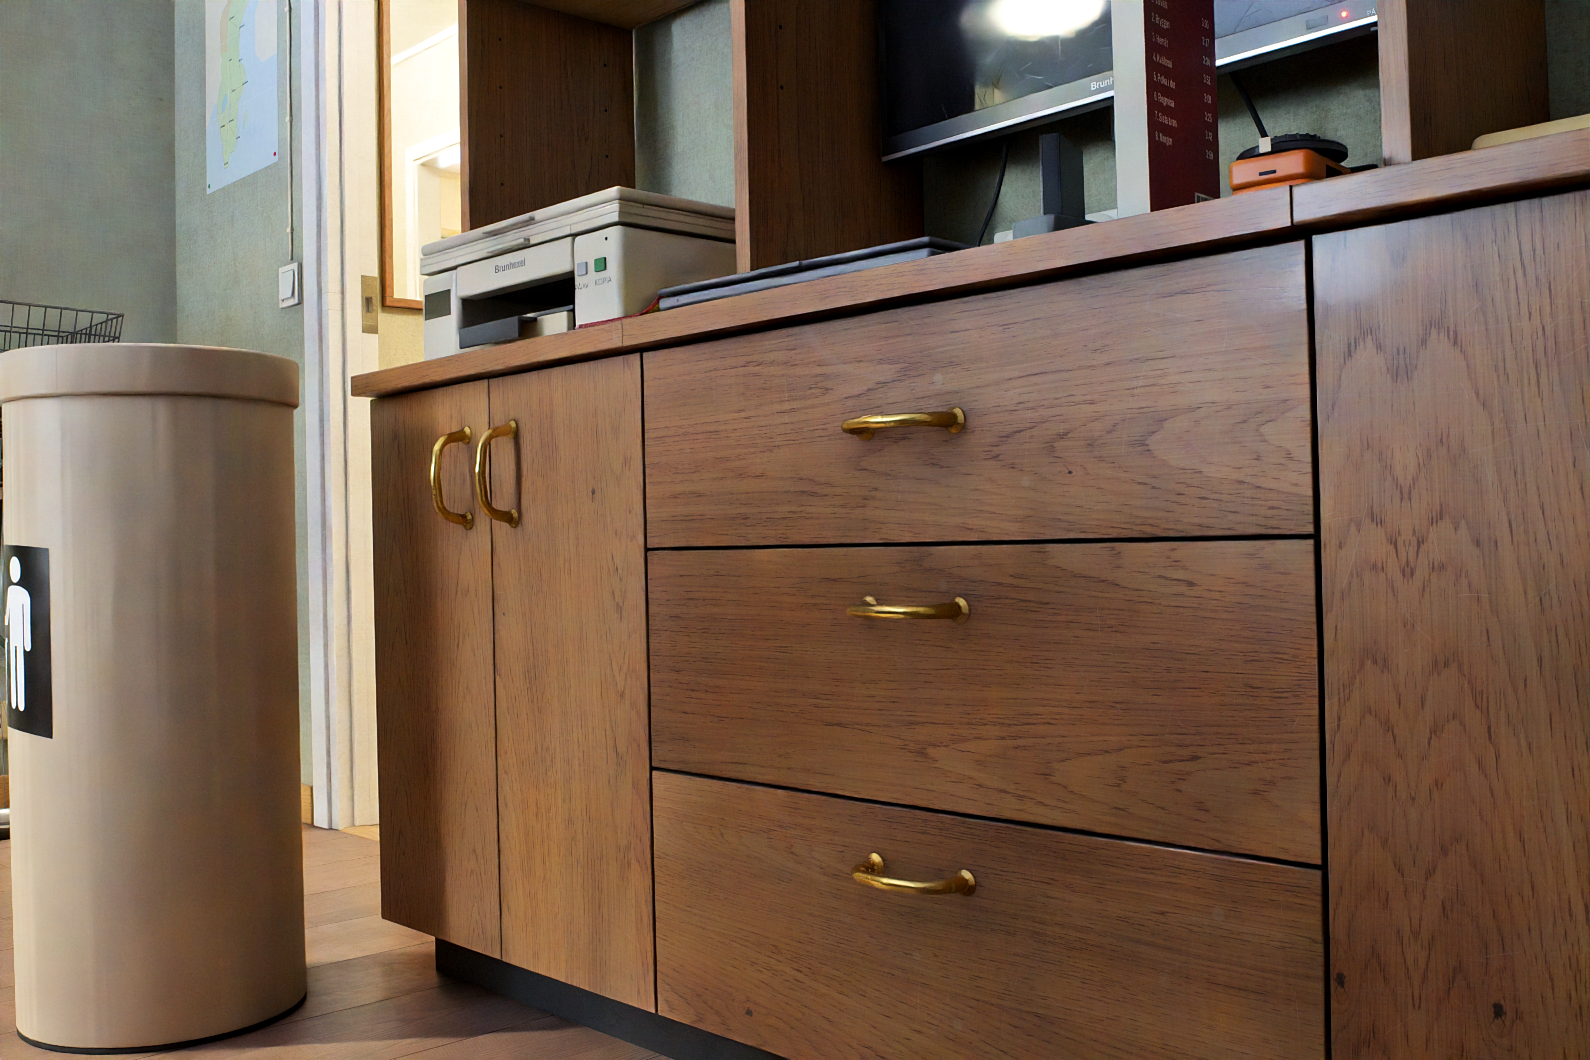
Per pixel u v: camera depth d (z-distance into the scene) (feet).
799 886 4.224
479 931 5.456
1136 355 3.404
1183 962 3.325
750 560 4.362
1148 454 3.383
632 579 4.771
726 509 4.437
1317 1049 3.093
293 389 5.667
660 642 4.670
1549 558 2.753
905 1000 3.934
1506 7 3.800
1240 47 4.267
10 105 10.246
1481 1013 2.847
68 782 5.115
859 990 4.056
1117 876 3.451
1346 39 4.084
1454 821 2.885
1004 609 3.686
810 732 4.187
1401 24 3.389
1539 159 2.689
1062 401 3.554
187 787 5.193
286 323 9.680
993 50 4.959
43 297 10.377
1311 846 3.102
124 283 10.767
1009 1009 3.683
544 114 6.562
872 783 4.015
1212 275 3.260
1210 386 3.267
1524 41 3.879
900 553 3.935
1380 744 2.993
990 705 3.720
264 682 5.439
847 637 4.079
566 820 5.048
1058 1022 3.575
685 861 4.591
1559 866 2.742
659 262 5.249
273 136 9.806
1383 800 2.989
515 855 5.277
